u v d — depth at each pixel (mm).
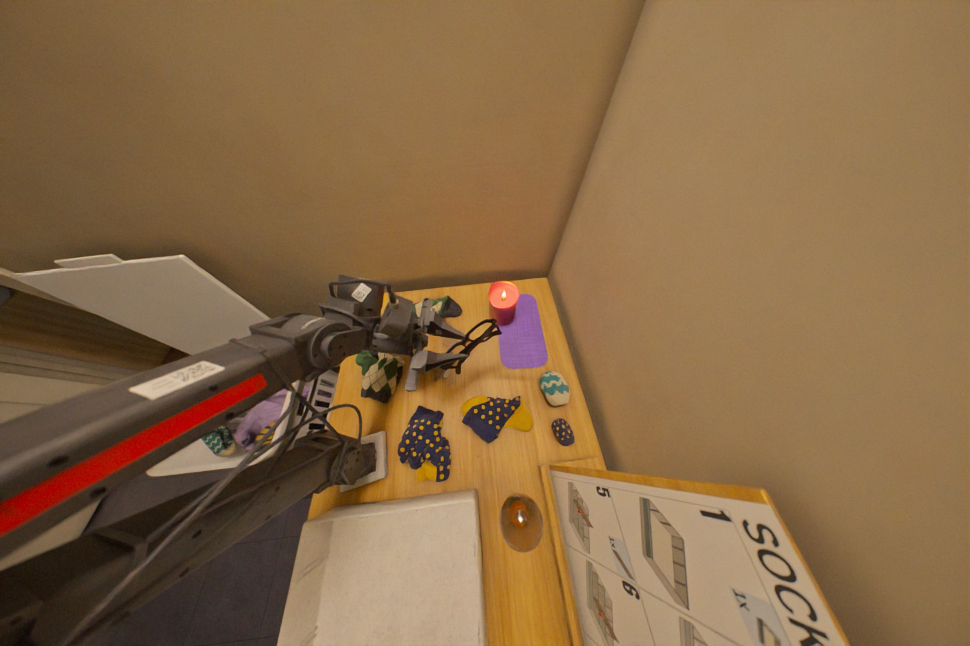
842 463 138
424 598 330
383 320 268
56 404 118
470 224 482
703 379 227
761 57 154
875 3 107
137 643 773
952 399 101
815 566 154
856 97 117
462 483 403
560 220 499
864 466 129
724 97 180
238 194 371
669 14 215
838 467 140
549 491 375
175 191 354
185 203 372
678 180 230
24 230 372
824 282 138
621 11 244
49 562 120
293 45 240
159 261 426
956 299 97
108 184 331
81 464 109
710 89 189
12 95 239
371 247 506
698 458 241
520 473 409
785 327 160
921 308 106
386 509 334
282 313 693
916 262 106
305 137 315
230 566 875
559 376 458
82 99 252
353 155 342
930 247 102
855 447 132
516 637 312
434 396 480
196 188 354
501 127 332
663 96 234
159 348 1308
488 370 506
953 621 103
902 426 115
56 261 403
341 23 231
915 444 112
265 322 222
